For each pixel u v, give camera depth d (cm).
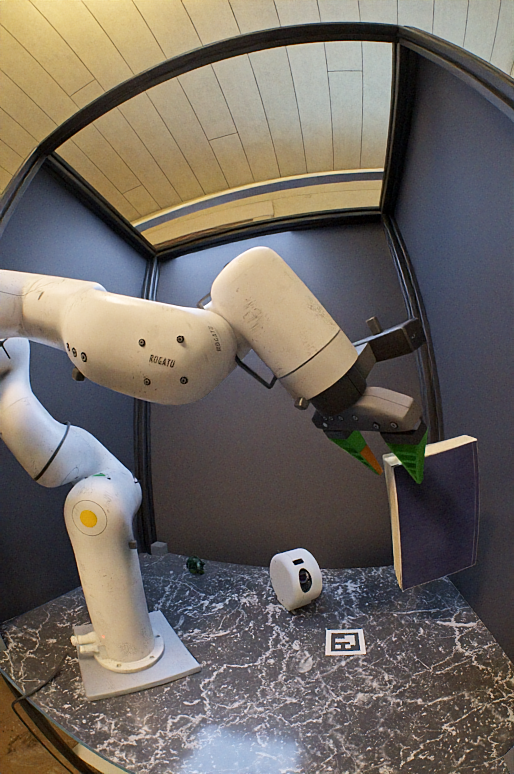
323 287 69.4
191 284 81.5
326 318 20.7
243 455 69.0
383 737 10.2
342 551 58.3
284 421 67.3
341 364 20.3
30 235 38.9
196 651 30.3
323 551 59.6
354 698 18.0
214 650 30.9
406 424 17.8
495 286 27.5
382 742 9.5
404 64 17.8
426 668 19.4
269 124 75.6
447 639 23.6
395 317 62.9
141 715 15.0
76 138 64.7
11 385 28.2
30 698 10.5
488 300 30.2
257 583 54.4
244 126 76.5
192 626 37.3
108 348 16.6
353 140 80.2
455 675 15.7
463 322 39.7
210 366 17.3
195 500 70.9
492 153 16.4
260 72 50.3
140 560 63.8
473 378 38.5
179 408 76.1
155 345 16.3
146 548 69.8
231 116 71.0
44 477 26.8
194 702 19.0
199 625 37.7
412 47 12.2
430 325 55.5
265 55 42.6
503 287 25.7
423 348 56.3
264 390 69.9
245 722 15.9
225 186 112.1
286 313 19.5
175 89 54.7
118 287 70.6
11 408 26.6
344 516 59.7
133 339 16.3
